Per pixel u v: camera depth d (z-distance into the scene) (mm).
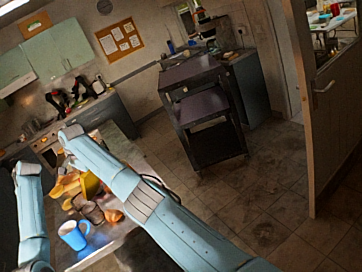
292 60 2335
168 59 3693
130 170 593
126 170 590
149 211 490
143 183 517
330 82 994
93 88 3392
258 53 2428
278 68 2282
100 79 3634
